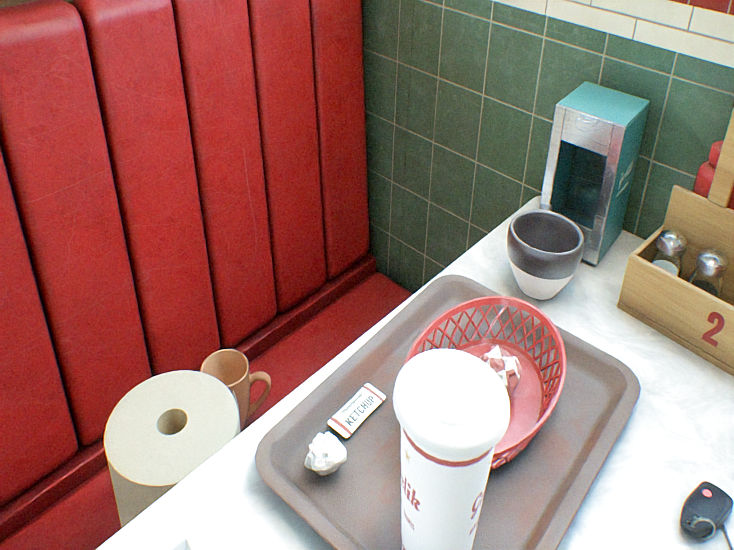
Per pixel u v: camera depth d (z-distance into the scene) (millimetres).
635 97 952
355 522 627
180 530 619
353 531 620
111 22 920
